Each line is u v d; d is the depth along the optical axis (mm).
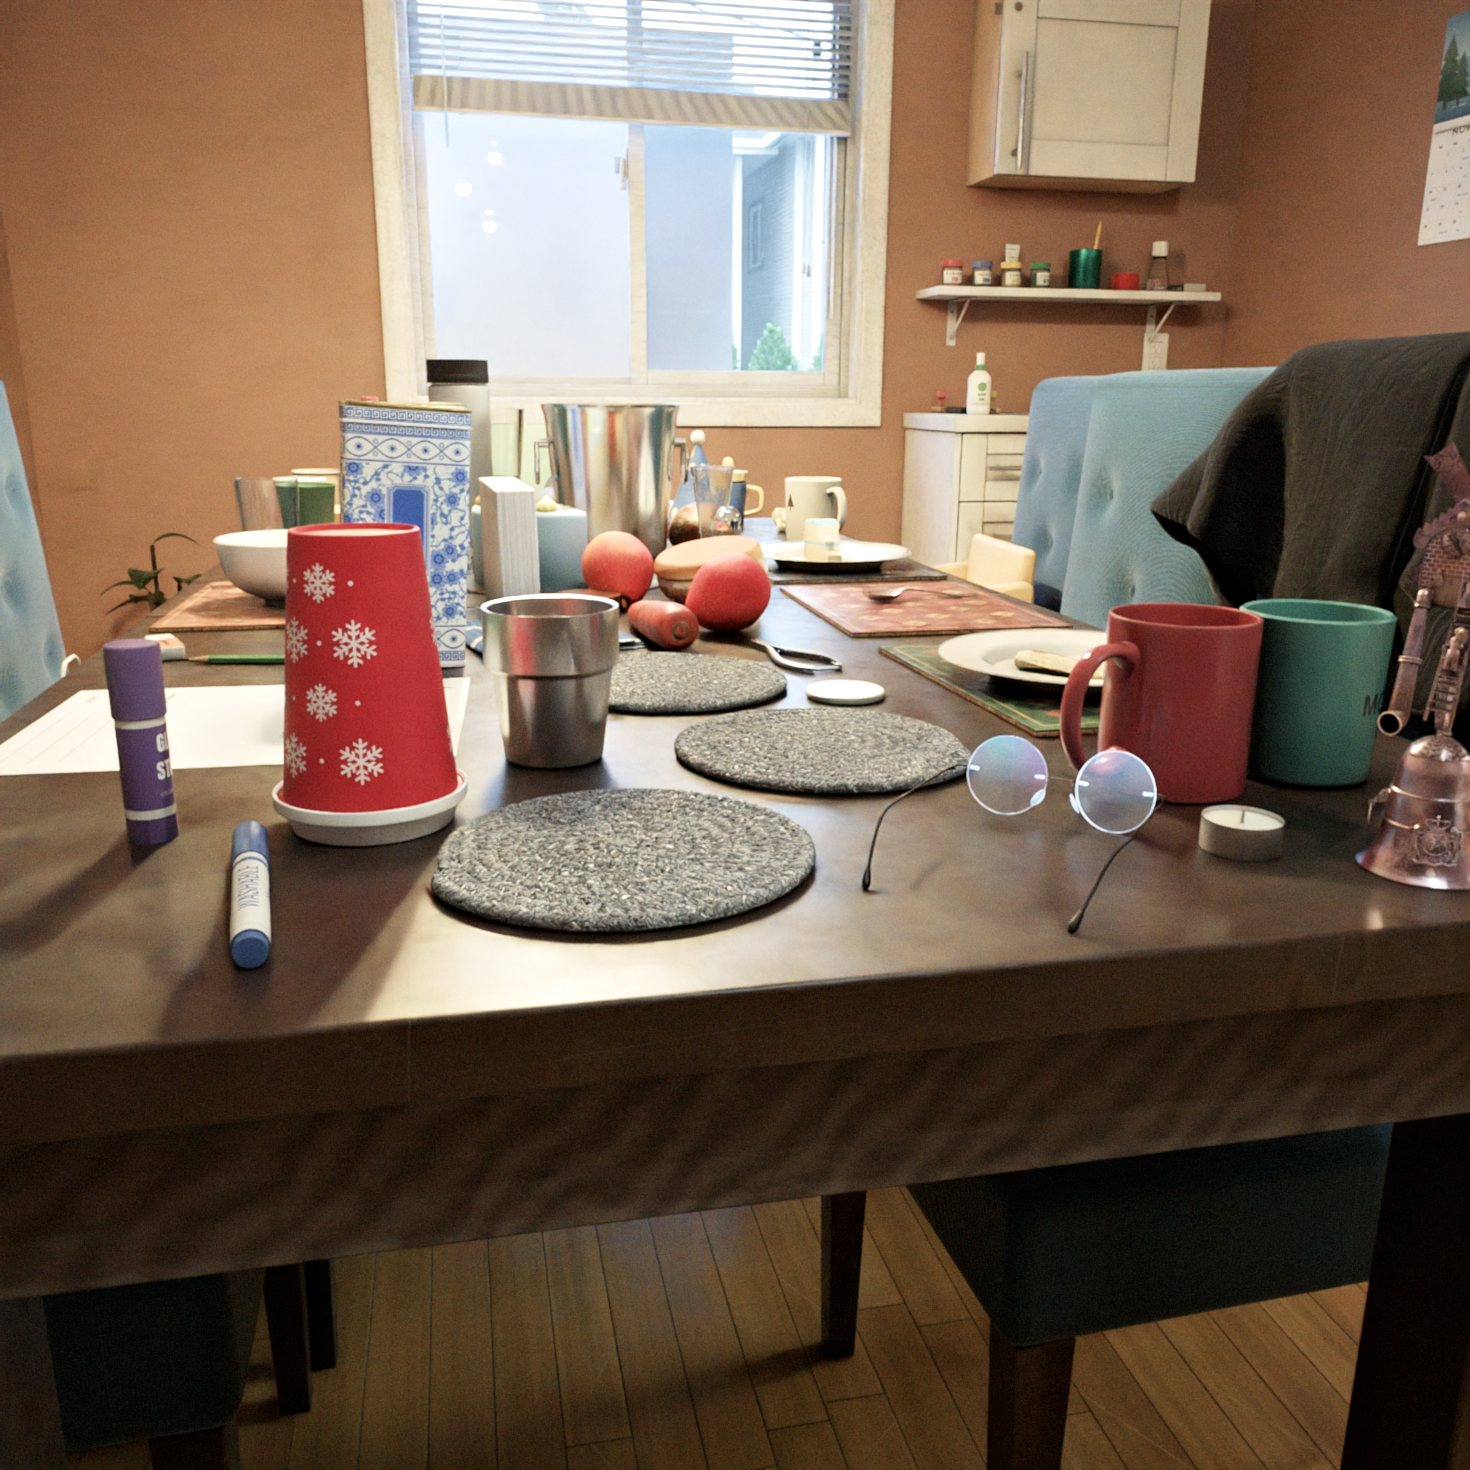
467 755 771
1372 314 2867
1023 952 502
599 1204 519
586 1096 505
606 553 1280
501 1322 1359
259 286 2900
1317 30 3000
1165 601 1588
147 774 608
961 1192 897
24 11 2676
